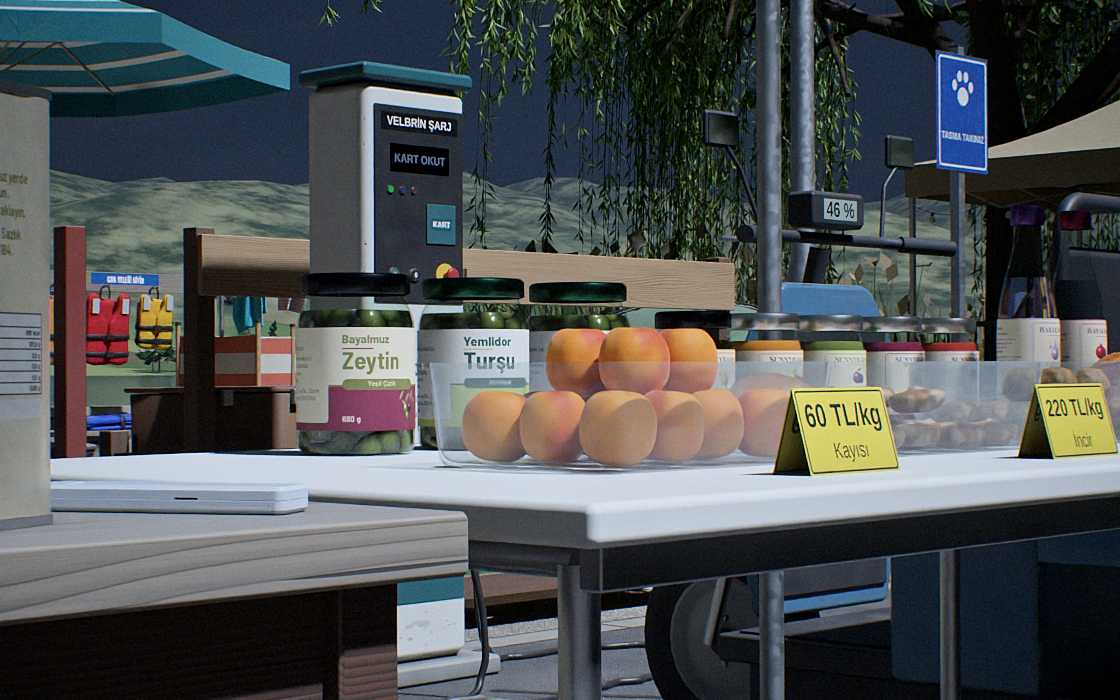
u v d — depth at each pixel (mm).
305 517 844
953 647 2121
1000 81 16182
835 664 3560
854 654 3532
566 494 991
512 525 963
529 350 1639
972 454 1424
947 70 7202
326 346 1442
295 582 802
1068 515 1285
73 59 7532
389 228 4982
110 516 855
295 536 802
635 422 1189
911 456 1397
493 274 6021
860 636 3647
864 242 4102
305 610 845
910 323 1969
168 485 870
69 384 5060
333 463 1335
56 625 758
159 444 5515
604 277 6380
